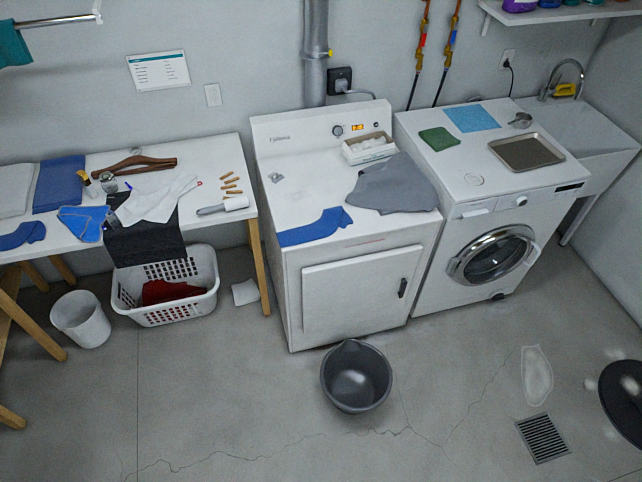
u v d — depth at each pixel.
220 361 2.234
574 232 2.746
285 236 1.605
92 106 1.820
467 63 2.169
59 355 2.172
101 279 2.584
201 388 2.135
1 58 1.309
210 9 1.656
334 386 2.143
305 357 2.254
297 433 1.993
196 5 1.631
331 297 1.860
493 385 2.155
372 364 2.094
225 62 1.834
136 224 1.676
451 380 2.173
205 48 1.766
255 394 2.118
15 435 1.965
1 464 1.879
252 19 1.728
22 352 2.252
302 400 2.099
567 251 2.764
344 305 1.946
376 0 1.802
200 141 2.057
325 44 1.775
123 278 2.358
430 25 1.955
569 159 1.861
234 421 2.028
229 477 1.864
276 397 2.108
